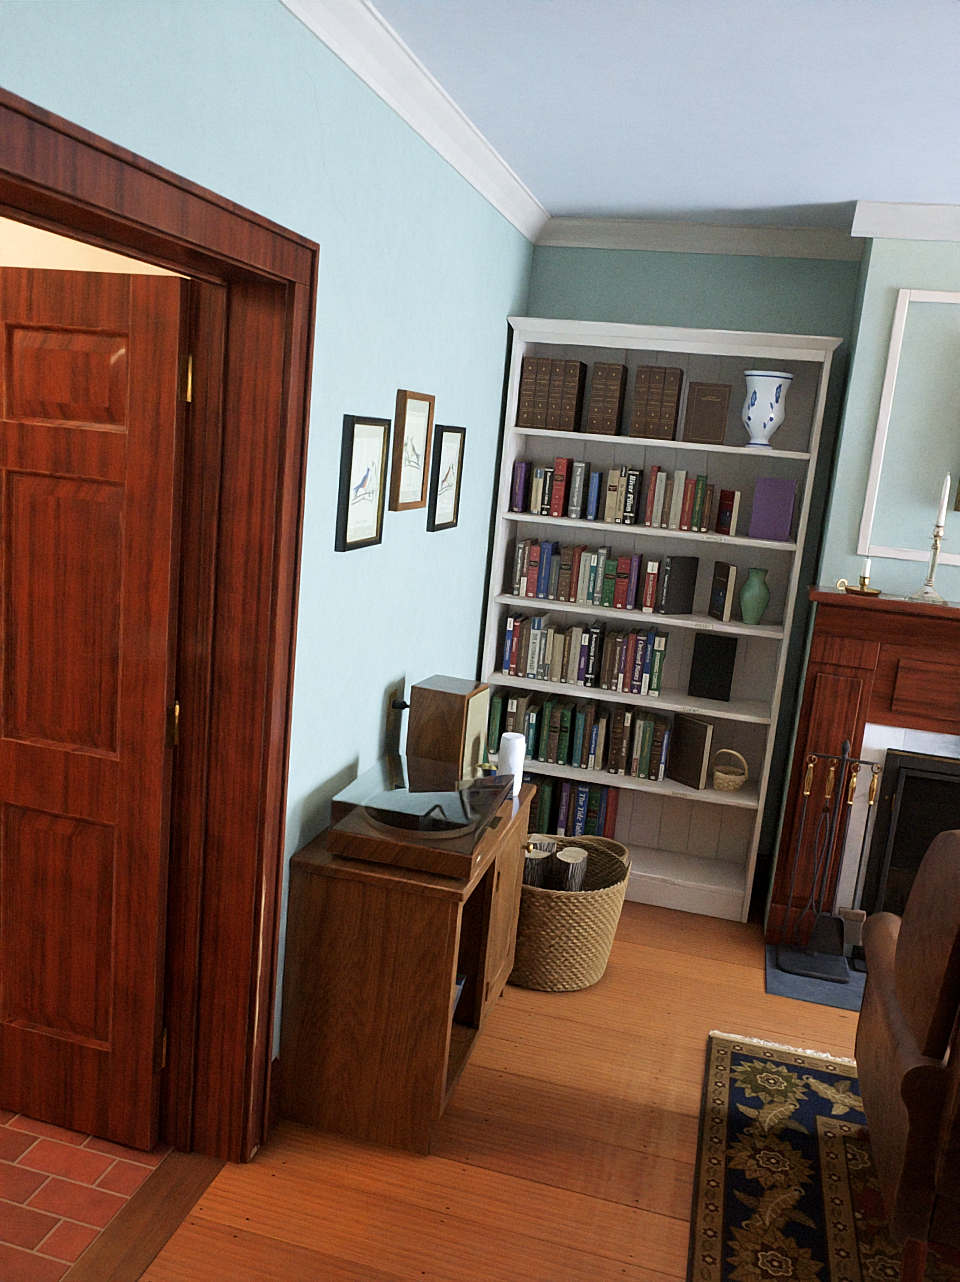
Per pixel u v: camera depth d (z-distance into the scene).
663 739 4.100
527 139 3.020
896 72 2.258
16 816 2.457
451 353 3.269
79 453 2.249
